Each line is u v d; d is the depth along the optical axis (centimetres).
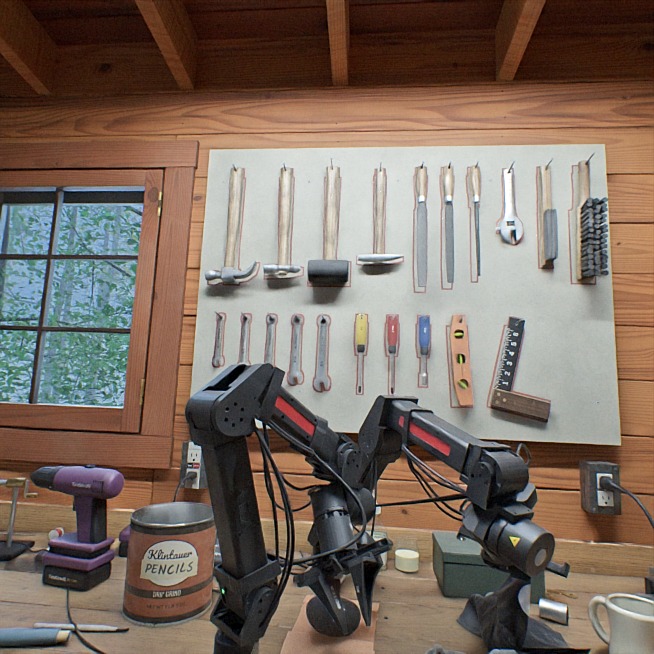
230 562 60.5
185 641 70.2
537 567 57.8
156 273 125.3
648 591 83.1
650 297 113.7
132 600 75.6
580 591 94.6
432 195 119.5
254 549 60.8
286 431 67.7
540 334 111.7
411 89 128.1
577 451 110.2
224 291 121.1
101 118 136.2
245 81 133.4
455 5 122.1
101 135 135.6
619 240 116.5
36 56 132.7
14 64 128.6
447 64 128.2
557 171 117.3
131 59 138.2
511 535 58.4
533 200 116.8
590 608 73.3
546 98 123.9
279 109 131.1
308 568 98.4
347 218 120.8
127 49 138.9
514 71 122.5
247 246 122.3
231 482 59.1
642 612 70.8
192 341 123.4
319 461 68.8
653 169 118.3
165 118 134.2
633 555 103.8
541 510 109.0
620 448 109.4
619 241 116.4
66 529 117.0
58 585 87.1
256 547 61.0
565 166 117.3
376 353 114.9
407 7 123.3
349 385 114.3
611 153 120.0
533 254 114.7
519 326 111.6
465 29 128.9
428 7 123.0
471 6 122.1
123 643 69.0
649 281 114.3
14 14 124.1
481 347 112.6
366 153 123.0
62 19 132.3
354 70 130.6
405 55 129.8
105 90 137.5
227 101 133.0
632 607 71.7
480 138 124.0
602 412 107.8
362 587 62.5
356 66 130.8
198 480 112.8
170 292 124.1
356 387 114.0
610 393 108.2
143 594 74.8
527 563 56.3
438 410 111.4
